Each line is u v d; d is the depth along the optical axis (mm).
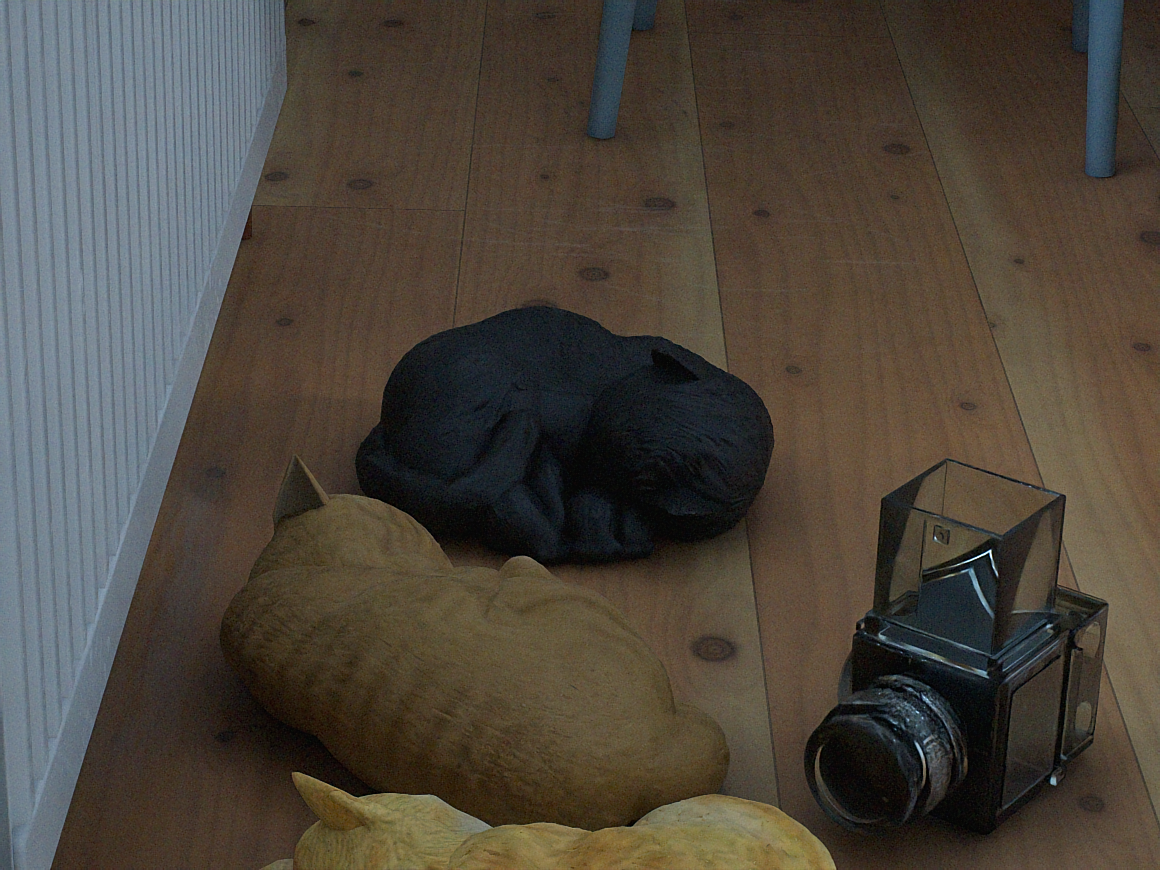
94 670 1289
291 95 2563
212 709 1575
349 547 1564
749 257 2227
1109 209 2349
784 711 1590
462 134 2477
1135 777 1536
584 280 2173
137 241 1397
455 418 1779
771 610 1698
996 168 2434
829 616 1693
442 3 2842
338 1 2838
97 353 1282
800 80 2644
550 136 2479
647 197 2345
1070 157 2466
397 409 1798
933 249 2254
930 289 2176
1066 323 2121
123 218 1353
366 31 2748
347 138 2459
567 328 1839
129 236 1370
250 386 1975
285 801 1491
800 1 2883
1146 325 2122
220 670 1615
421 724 1437
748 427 1755
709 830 1277
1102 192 2386
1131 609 1712
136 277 1401
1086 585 1738
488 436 1783
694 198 2346
